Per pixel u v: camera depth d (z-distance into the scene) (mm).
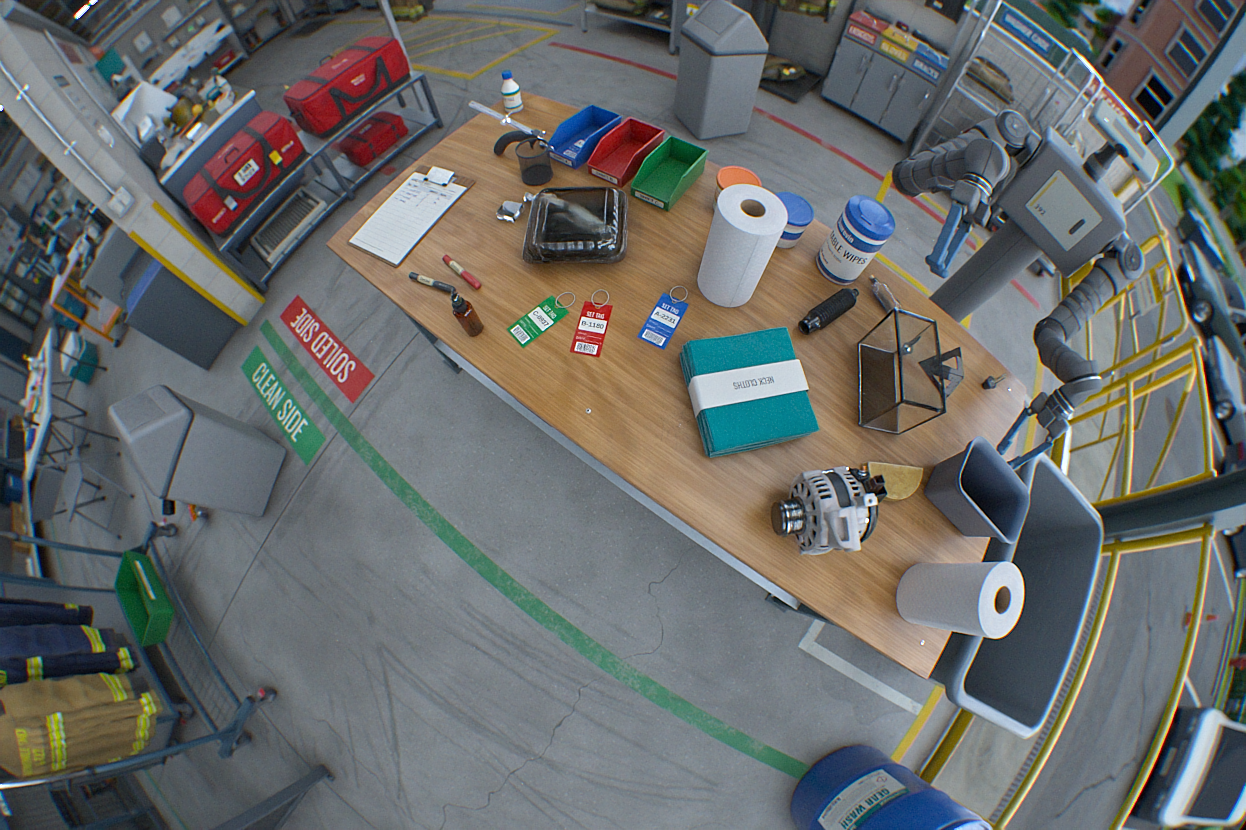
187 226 1298
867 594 651
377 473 1590
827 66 2479
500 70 2557
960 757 1889
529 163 956
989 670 937
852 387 779
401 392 1704
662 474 731
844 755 1133
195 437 1064
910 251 1956
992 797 1648
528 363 799
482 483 1581
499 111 1077
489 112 855
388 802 1113
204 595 1363
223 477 1236
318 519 1522
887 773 912
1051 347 624
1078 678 700
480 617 1417
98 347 1912
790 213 807
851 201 696
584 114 972
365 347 1779
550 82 2455
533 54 2636
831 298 802
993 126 611
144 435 824
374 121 2076
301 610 1389
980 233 2049
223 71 3764
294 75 3047
